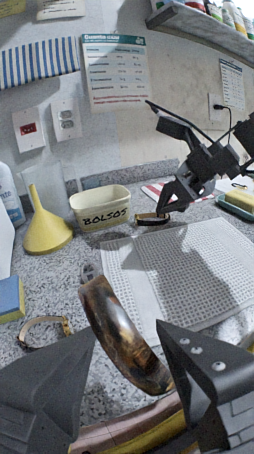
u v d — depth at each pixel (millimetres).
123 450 327
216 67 499
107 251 315
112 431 512
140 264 280
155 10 275
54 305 229
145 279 253
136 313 208
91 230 373
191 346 63
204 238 314
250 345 529
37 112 387
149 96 485
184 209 280
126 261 289
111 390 133
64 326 178
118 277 262
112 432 506
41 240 327
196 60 462
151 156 602
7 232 338
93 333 104
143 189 541
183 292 225
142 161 598
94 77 398
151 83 469
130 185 594
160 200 312
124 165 579
